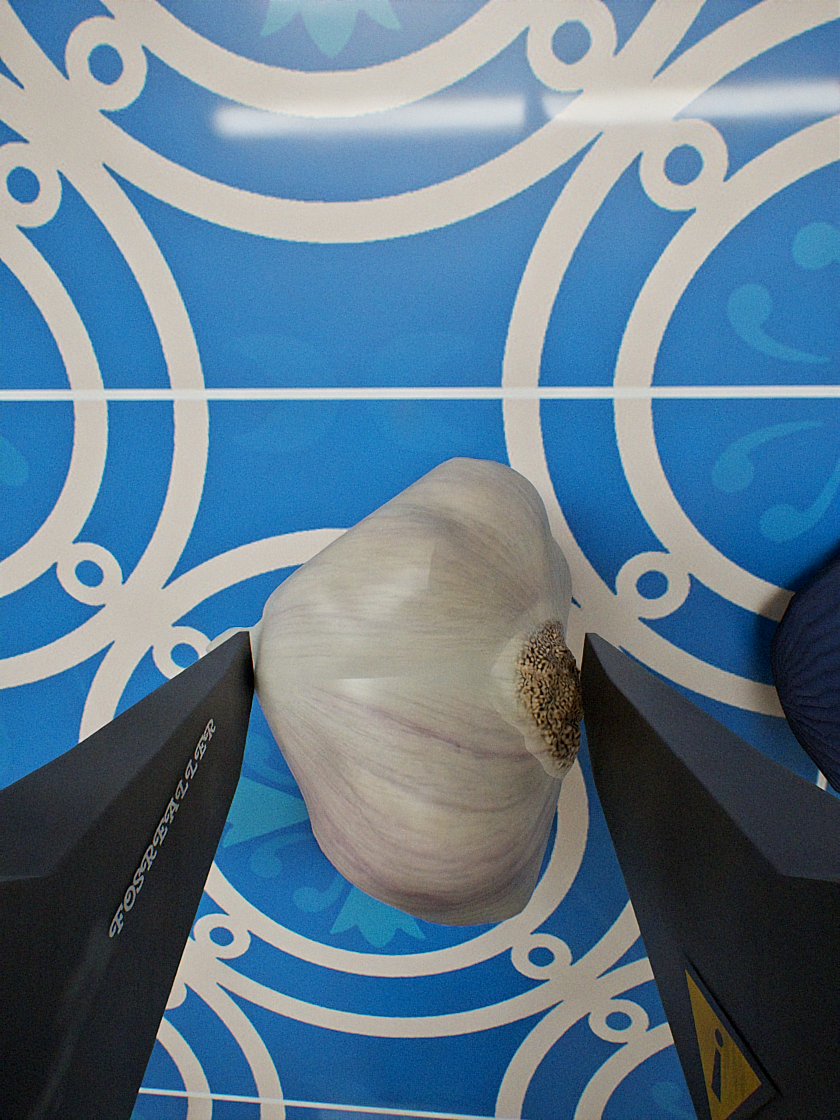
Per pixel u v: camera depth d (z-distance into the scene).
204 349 0.194
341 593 0.109
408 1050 0.264
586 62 0.167
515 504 0.117
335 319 0.189
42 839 0.075
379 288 0.186
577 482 0.196
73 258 0.190
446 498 0.113
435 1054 0.263
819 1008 0.067
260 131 0.177
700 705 0.213
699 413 0.188
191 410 0.200
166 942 0.096
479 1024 0.257
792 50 0.163
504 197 0.177
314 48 0.171
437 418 0.194
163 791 0.092
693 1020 0.090
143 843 0.088
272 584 0.213
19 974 0.067
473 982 0.252
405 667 0.108
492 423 0.193
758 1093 0.077
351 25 0.169
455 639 0.109
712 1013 0.085
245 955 0.257
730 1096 0.082
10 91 0.180
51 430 0.205
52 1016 0.072
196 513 0.209
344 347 0.191
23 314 0.196
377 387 0.193
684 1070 0.093
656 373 0.186
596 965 0.245
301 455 0.201
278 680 0.116
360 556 0.109
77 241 0.189
